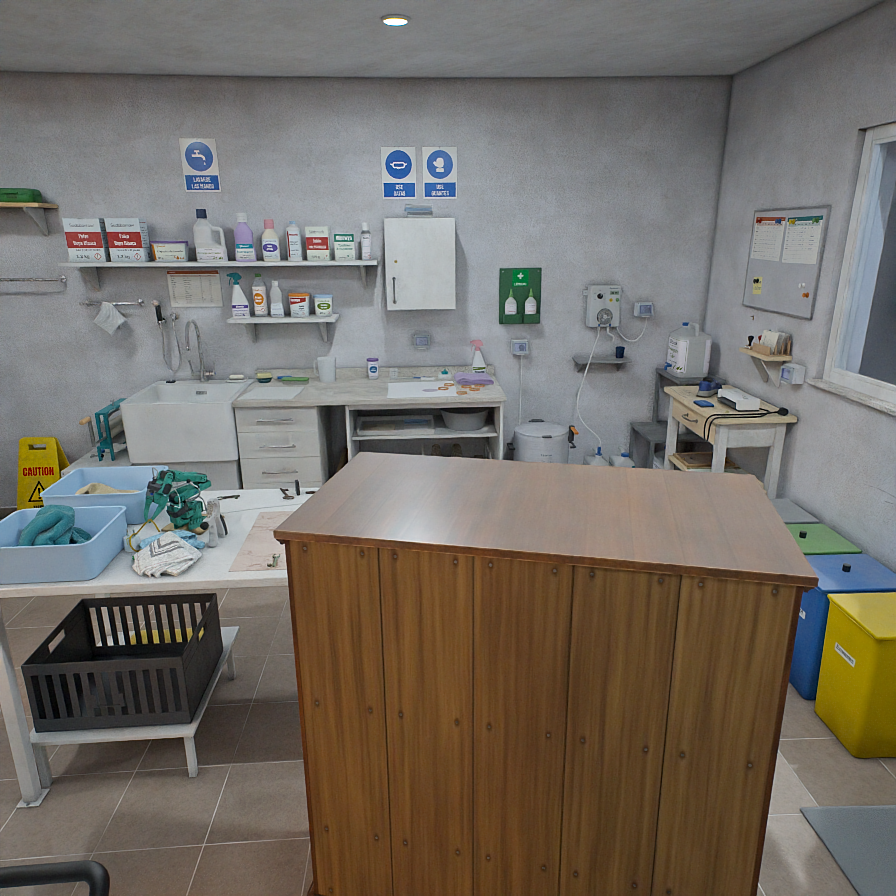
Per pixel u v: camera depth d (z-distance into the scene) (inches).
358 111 153.63
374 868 59.79
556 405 177.18
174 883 78.67
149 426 148.26
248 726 102.64
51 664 87.91
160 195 156.74
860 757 95.79
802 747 97.83
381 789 56.95
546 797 53.64
